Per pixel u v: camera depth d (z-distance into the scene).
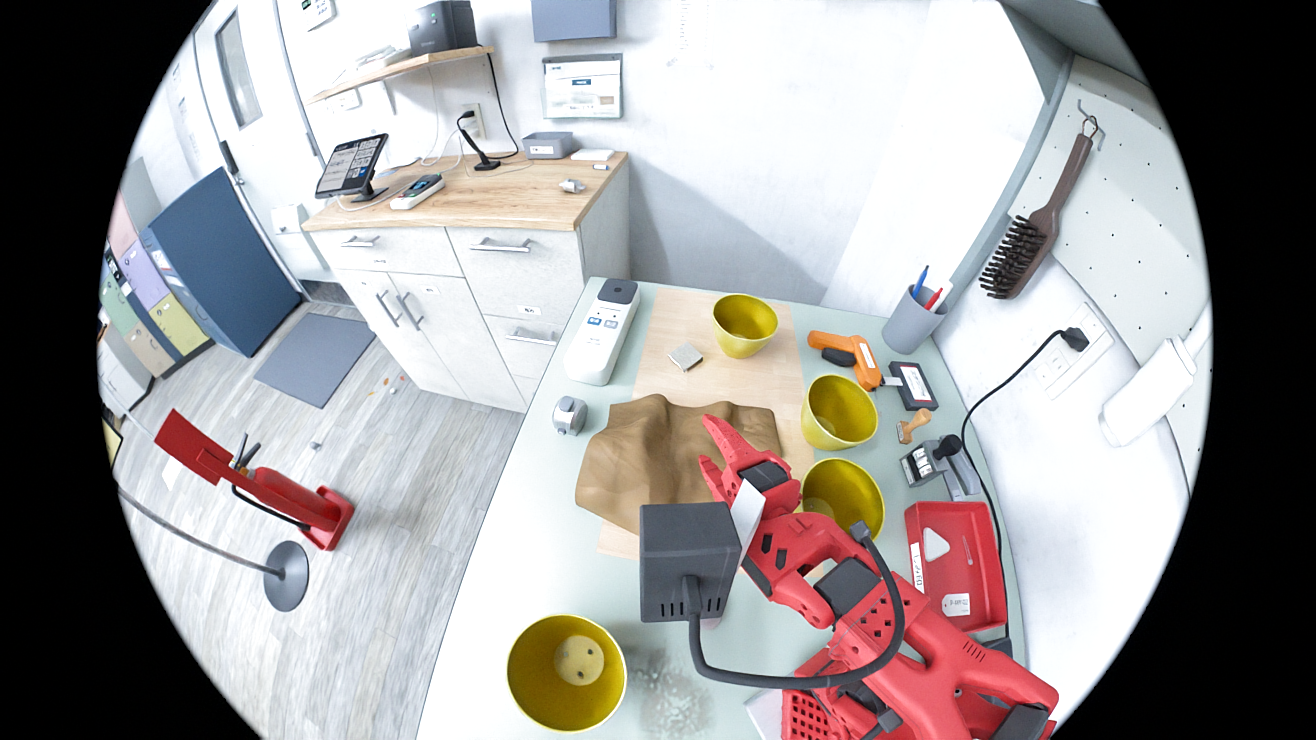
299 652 0.541
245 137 0.840
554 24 0.609
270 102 0.738
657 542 0.132
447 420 1.286
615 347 0.468
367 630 0.689
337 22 0.569
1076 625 0.128
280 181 1.053
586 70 0.737
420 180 0.705
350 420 1.232
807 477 0.327
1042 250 0.266
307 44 0.598
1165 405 0.087
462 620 0.252
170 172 0.770
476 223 0.613
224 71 0.544
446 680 0.207
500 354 0.980
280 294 1.598
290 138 0.884
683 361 0.487
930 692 0.078
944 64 0.461
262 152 0.918
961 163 0.471
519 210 0.620
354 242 0.657
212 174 0.882
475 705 0.195
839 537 0.172
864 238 0.892
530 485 0.362
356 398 1.316
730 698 0.217
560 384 0.463
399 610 0.765
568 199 0.653
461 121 0.873
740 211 1.000
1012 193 0.327
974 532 0.301
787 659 0.239
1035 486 0.277
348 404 1.288
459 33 0.563
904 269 0.683
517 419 1.314
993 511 0.315
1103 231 0.184
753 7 0.574
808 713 0.182
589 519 0.339
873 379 0.448
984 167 0.411
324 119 0.839
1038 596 0.206
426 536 0.955
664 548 0.129
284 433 1.127
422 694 0.595
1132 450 0.142
